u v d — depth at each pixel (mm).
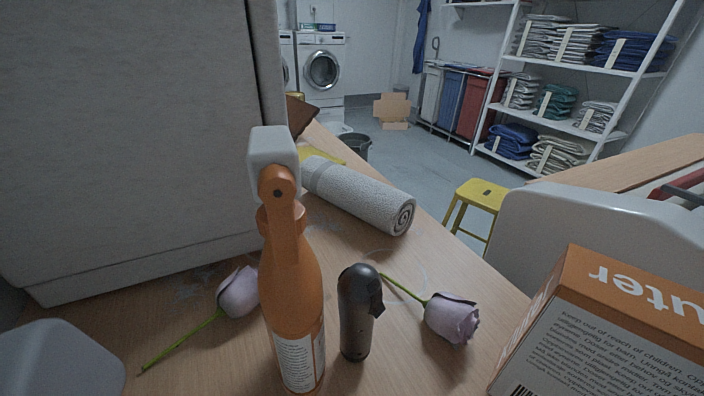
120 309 351
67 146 259
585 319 191
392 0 3924
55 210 280
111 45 237
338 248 460
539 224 488
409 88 4402
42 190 267
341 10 3697
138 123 274
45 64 226
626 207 385
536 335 221
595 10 2184
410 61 4240
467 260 448
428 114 3648
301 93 1026
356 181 489
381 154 3038
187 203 337
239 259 431
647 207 378
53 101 239
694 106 1844
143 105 268
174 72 266
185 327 334
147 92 265
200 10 251
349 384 289
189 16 250
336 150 803
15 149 244
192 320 342
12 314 330
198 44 263
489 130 2893
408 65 4301
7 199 259
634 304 180
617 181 554
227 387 282
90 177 279
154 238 341
